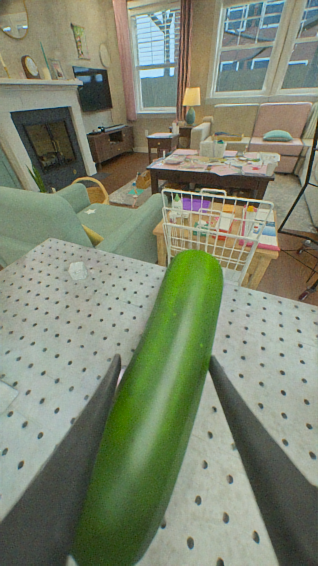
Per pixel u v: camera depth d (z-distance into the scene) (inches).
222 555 5.93
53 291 14.28
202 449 7.70
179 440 3.15
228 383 3.27
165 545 6.10
